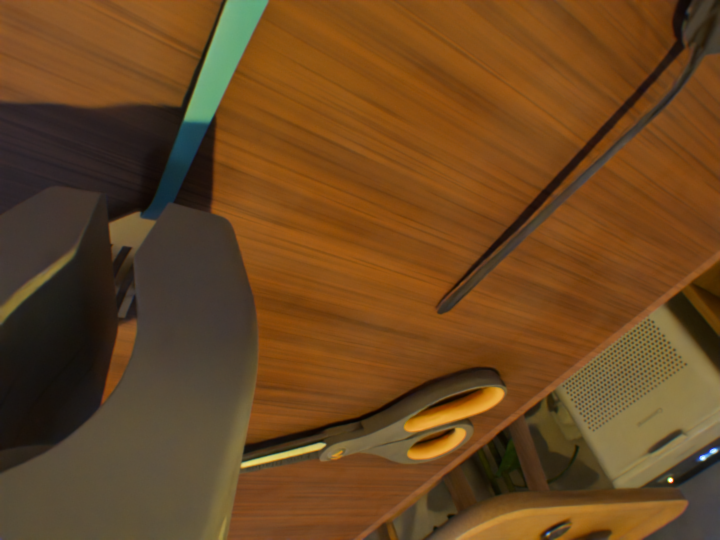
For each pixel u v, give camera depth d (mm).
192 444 119
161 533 109
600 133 273
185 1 178
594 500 695
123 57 183
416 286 310
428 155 250
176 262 151
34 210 155
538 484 977
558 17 222
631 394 1224
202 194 228
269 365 318
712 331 1342
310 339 313
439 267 305
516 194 284
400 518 1465
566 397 1318
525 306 357
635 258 358
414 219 274
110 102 192
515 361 402
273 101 210
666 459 1188
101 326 186
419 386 385
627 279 372
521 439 1019
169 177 204
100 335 186
